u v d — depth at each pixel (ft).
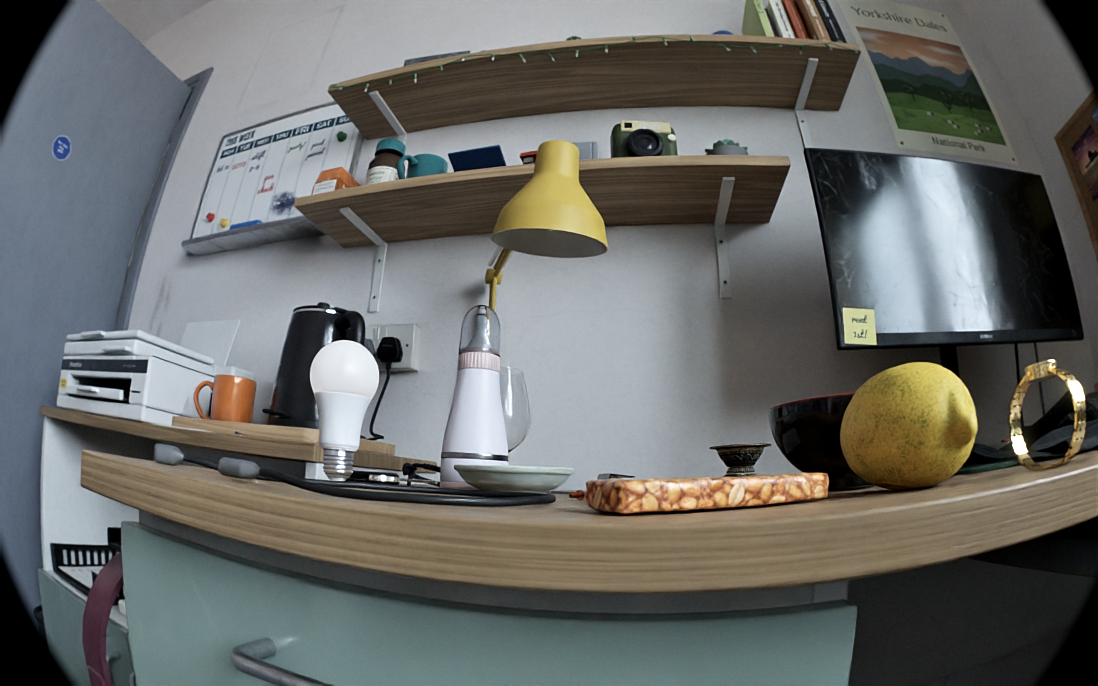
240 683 0.664
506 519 0.594
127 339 2.404
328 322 2.581
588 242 2.337
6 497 2.382
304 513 0.622
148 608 0.730
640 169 2.623
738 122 3.322
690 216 3.085
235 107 4.407
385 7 4.351
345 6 4.513
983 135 2.959
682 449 2.855
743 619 0.589
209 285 3.801
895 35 3.320
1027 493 0.458
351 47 4.254
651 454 2.879
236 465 0.785
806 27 2.880
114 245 3.916
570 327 3.148
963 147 2.970
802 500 0.798
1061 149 2.445
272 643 0.673
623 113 3.486
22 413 2.722
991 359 2.592
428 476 2.901
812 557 0.507
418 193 2.883
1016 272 1.987
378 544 0.596
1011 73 2.892
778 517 0.539
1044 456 0.881
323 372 1.297
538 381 3.097
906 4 3.404
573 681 0.601
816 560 0.505
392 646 0.651
